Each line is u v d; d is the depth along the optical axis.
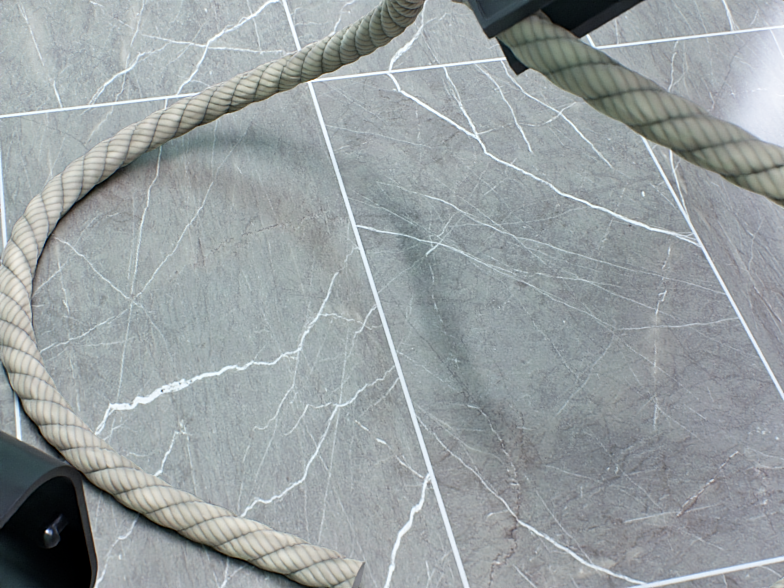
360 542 0.391
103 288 0.451
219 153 0.499
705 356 0.446
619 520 0.401
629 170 0.505
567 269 0.469
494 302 0.457
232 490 0.400
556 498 0.405
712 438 0.423
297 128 0.511
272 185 0.489
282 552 0.375
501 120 0.520
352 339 0.442
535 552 0.392
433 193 0.491
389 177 0.495
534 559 0.390
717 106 0.533
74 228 0.469
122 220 0.473
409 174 0.497
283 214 0.479
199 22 0.551
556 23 0.314
